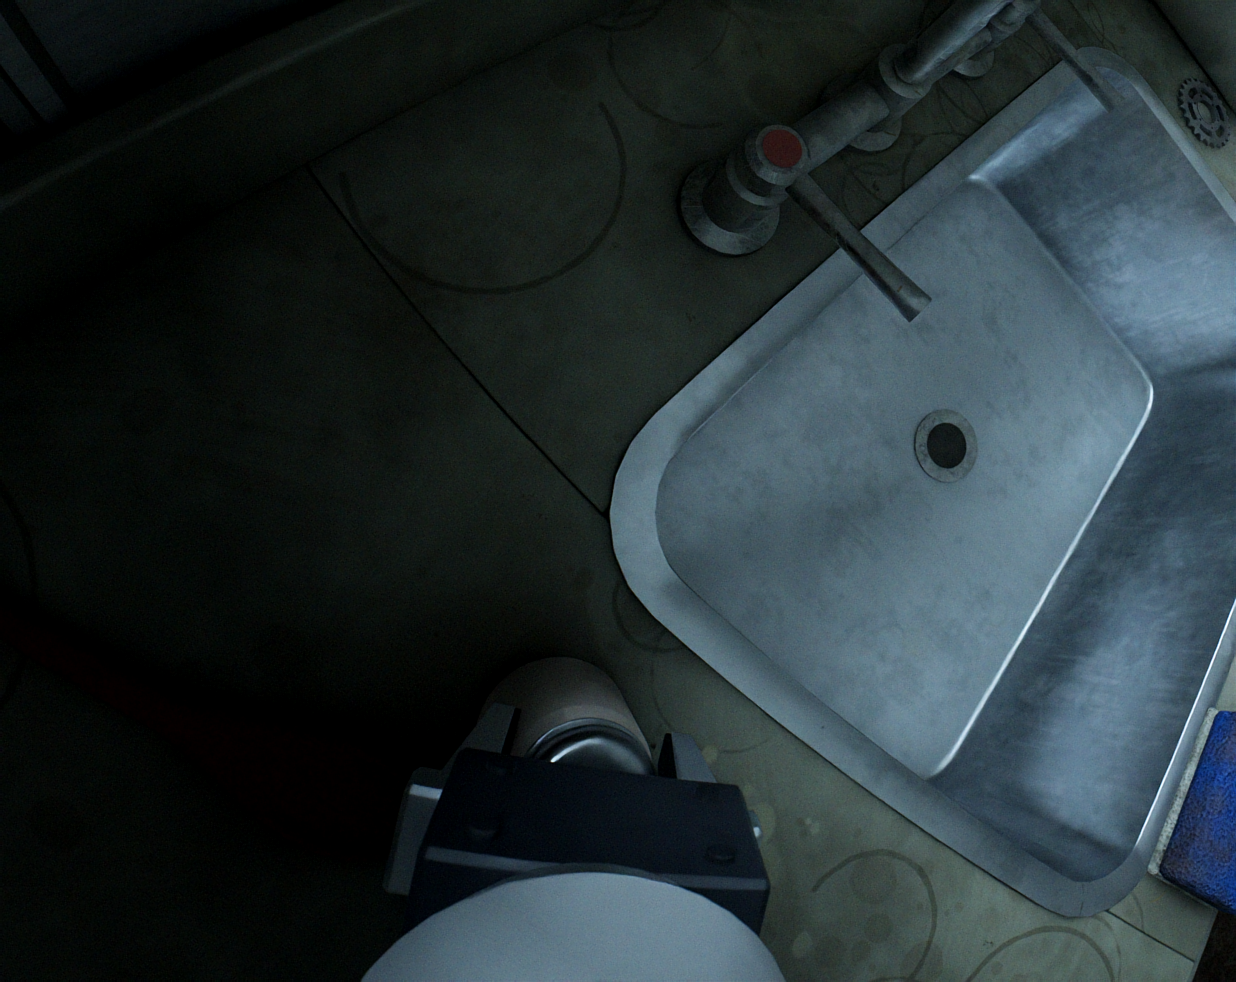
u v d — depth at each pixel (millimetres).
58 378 157
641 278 326
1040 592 636
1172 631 523
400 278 253
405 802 116
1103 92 488
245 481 192
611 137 337
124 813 130
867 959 270
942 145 485
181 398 185
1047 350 746
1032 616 620
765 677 296
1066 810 430
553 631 249
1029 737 503
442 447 245
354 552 210
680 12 385
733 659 290
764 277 371
